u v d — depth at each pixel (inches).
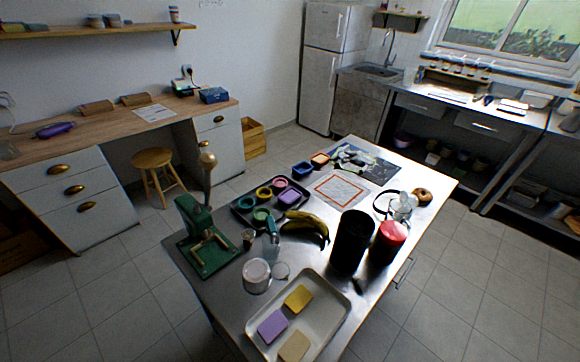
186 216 25.95
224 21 82.99
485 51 89.07
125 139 78.63
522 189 83.02
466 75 89.58
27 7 51.83
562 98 77.53
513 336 57.49
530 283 68.62
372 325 57.54
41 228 70.00
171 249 30.87
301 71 122.54
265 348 23.03
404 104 88.54
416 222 37.05
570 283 69.37
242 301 26.38
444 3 88.77
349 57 105.43
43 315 55.07
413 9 94.56
